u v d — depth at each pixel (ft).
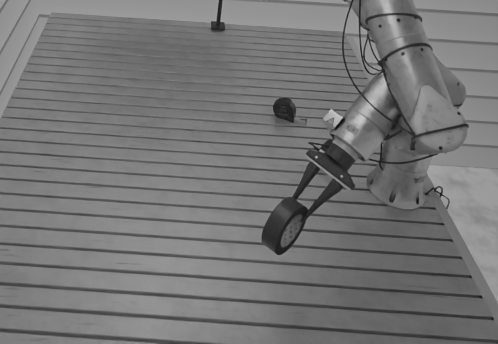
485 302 4.173
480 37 8.279
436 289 4.238
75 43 7.229
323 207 4.921
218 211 4.814
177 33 7.617
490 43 8.320
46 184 4.987
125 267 4.263
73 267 4.256
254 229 4.659
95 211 4.740
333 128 4.021
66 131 5.659
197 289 4.128
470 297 4.236
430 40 8.327
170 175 5.179
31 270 4.195
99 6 8.238
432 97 3.559
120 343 3.734
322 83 6.724
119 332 3.801
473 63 8.484
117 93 6.289
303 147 5.635
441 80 3.667
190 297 4.096
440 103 3.535
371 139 3.904
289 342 3.803
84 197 4.876
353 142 3.895
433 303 4.130
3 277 4.129
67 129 5.682
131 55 7.060
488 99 8.771
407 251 4.542
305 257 4.435
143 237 4.524
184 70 6.793
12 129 5.673
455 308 4.103
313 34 7.812
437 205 5.030
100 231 4.562
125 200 4.872
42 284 4.098
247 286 4.173
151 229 4.601
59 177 5.073
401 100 3.691
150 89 6.394
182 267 4.290
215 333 3.832
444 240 4.697
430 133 3.482
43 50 7.031
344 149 3.945
